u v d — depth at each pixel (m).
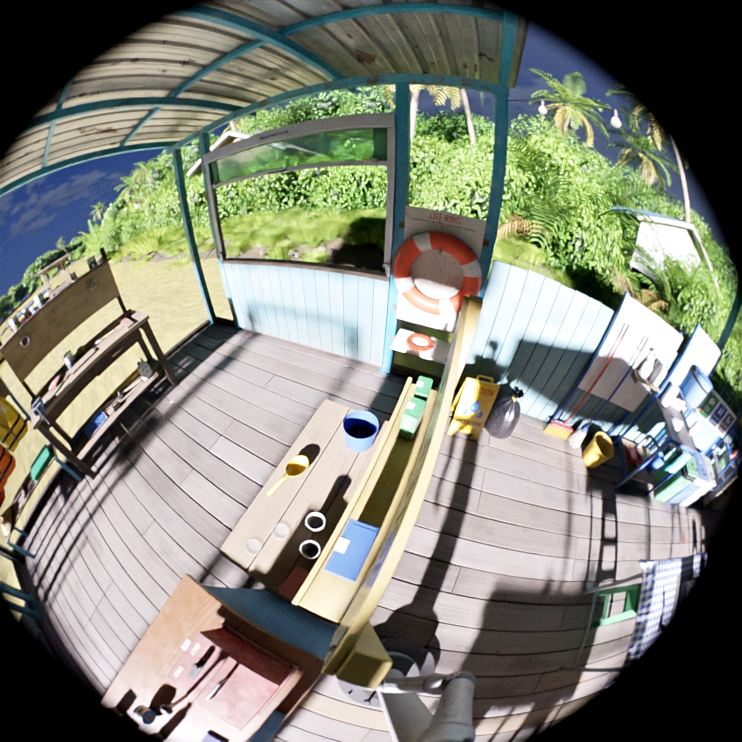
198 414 2.078
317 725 0.364
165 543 1.217
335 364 2.517
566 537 1.109
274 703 0.238
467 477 1.618
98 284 1.495
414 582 1.132
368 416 0.978
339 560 0.327
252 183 6.141
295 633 0.579
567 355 1.445
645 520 0.851
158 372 2.171
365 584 0.252
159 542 1.212
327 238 6.062
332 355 2.618
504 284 1.424
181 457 1.774
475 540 1.276
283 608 0.876
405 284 1.633
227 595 0.633
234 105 1.093
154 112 0.728
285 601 1.055
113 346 1.515
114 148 0.935
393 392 2.240
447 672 0.626
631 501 1.069
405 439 0.660
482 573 1.099
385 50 0.516
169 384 2.361
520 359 1.699
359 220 6.180
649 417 1.134
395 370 2.393
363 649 0.126
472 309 0.528
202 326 3.089
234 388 2.306
